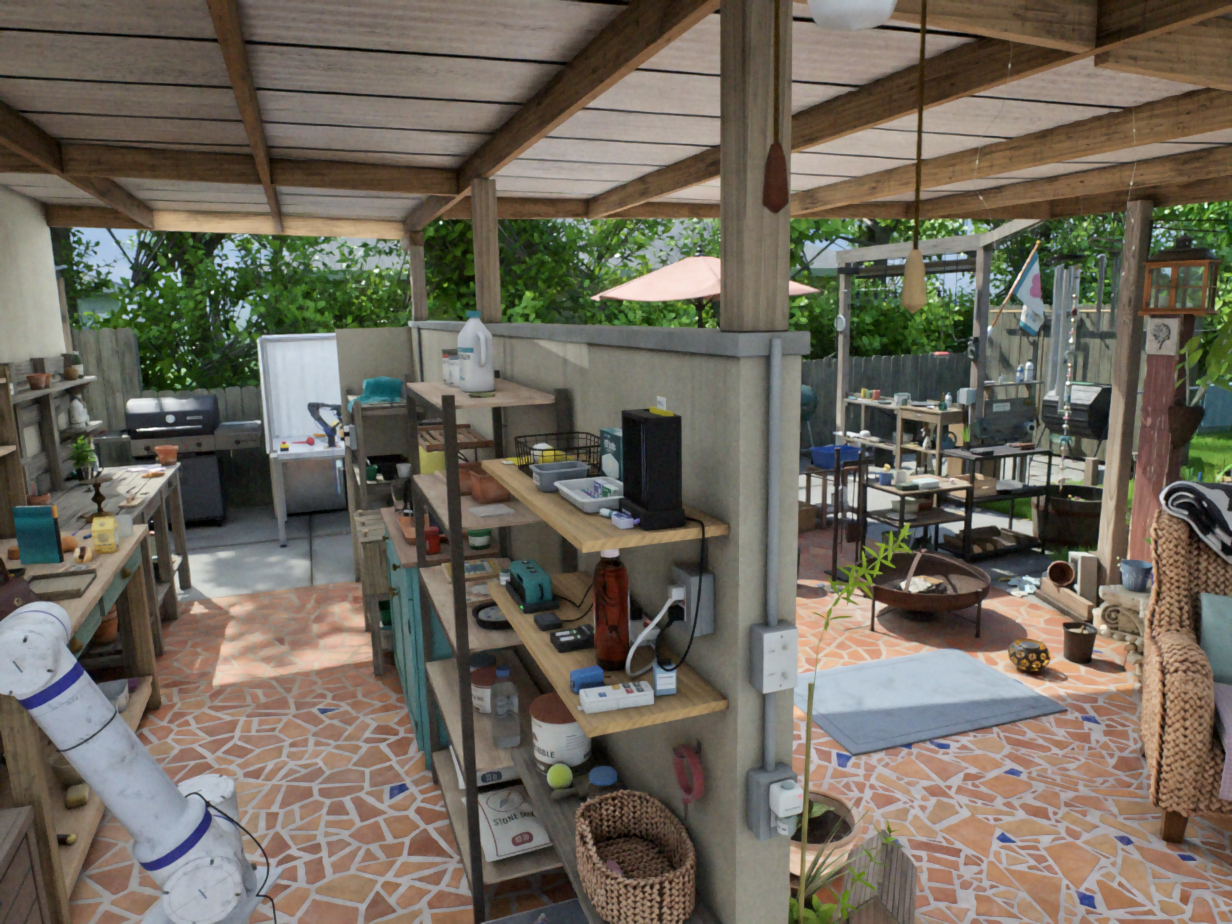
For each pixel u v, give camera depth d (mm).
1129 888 2577
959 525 6895
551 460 1953
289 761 3458
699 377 1546
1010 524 6312
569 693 1580
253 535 7087
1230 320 3787
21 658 1500
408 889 2666
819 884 2245
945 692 3927
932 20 1553
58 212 5177
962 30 1602
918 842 2839
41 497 4168
